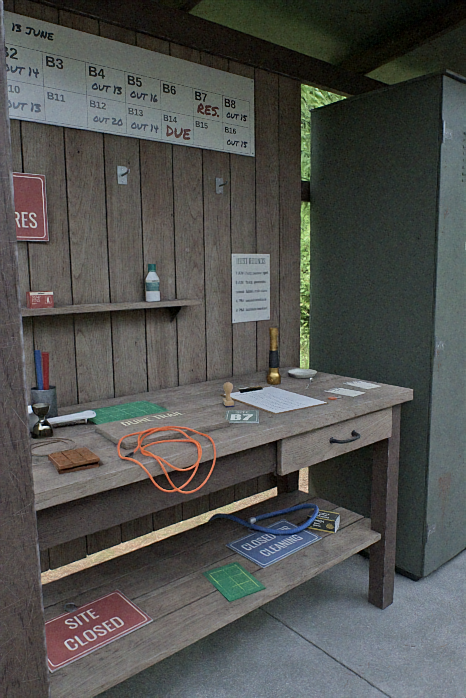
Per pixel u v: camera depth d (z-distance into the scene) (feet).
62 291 5.651
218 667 5.721
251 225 7.237
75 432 4.831
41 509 3.702
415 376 6.859
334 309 7.773
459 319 6.964
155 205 6.262
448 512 7.320
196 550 6.220
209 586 5.506
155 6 5.923
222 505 7.414
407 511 7.153
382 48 7.899
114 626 4.869
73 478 3.764
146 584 5.551
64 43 5.367
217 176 6.792
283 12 6.948
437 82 6.227
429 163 6.413
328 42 7.840
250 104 6.984
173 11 6.073
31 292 5.238
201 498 7.159
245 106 6.934
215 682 5.509
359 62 8.231
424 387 6.775
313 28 7.412
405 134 6.616
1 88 1.584
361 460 7.669
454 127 6.427
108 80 5.708
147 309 6.336
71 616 5.010
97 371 6.003
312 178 7.840
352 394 6.116
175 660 5.832
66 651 4.545
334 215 7.598
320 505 7.361
